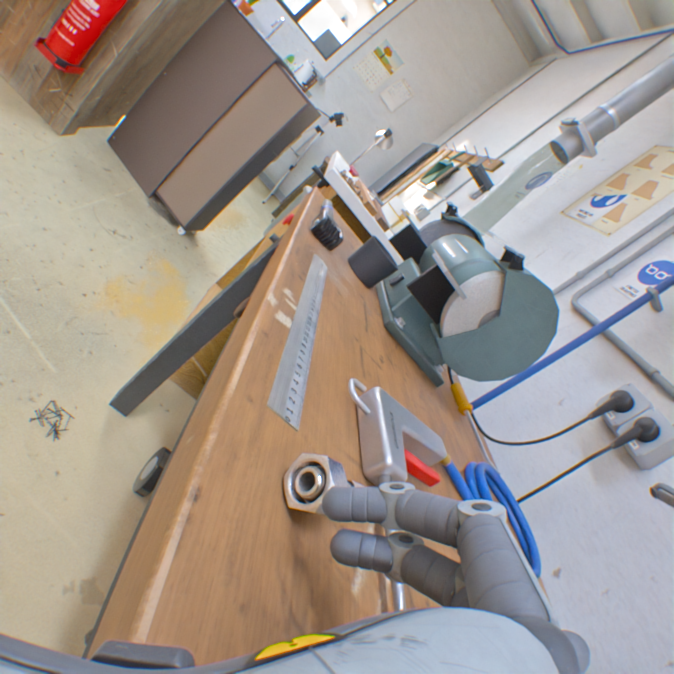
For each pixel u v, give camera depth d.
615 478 0.574
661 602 0.415
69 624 0.644
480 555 0.090
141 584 0.111
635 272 0.827
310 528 0.183
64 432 0.879
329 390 0.292
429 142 3.636
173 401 1.248
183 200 1.810
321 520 0.193
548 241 1.163
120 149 1.774
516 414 0.808
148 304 1.410
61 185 1.338
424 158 3.234
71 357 1.011
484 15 3.015
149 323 1.358
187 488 0.142
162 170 1.764
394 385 0.439
